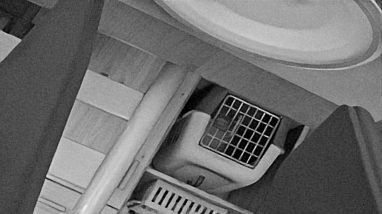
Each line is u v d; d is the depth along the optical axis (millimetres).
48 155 54
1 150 51
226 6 614
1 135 52
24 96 57
